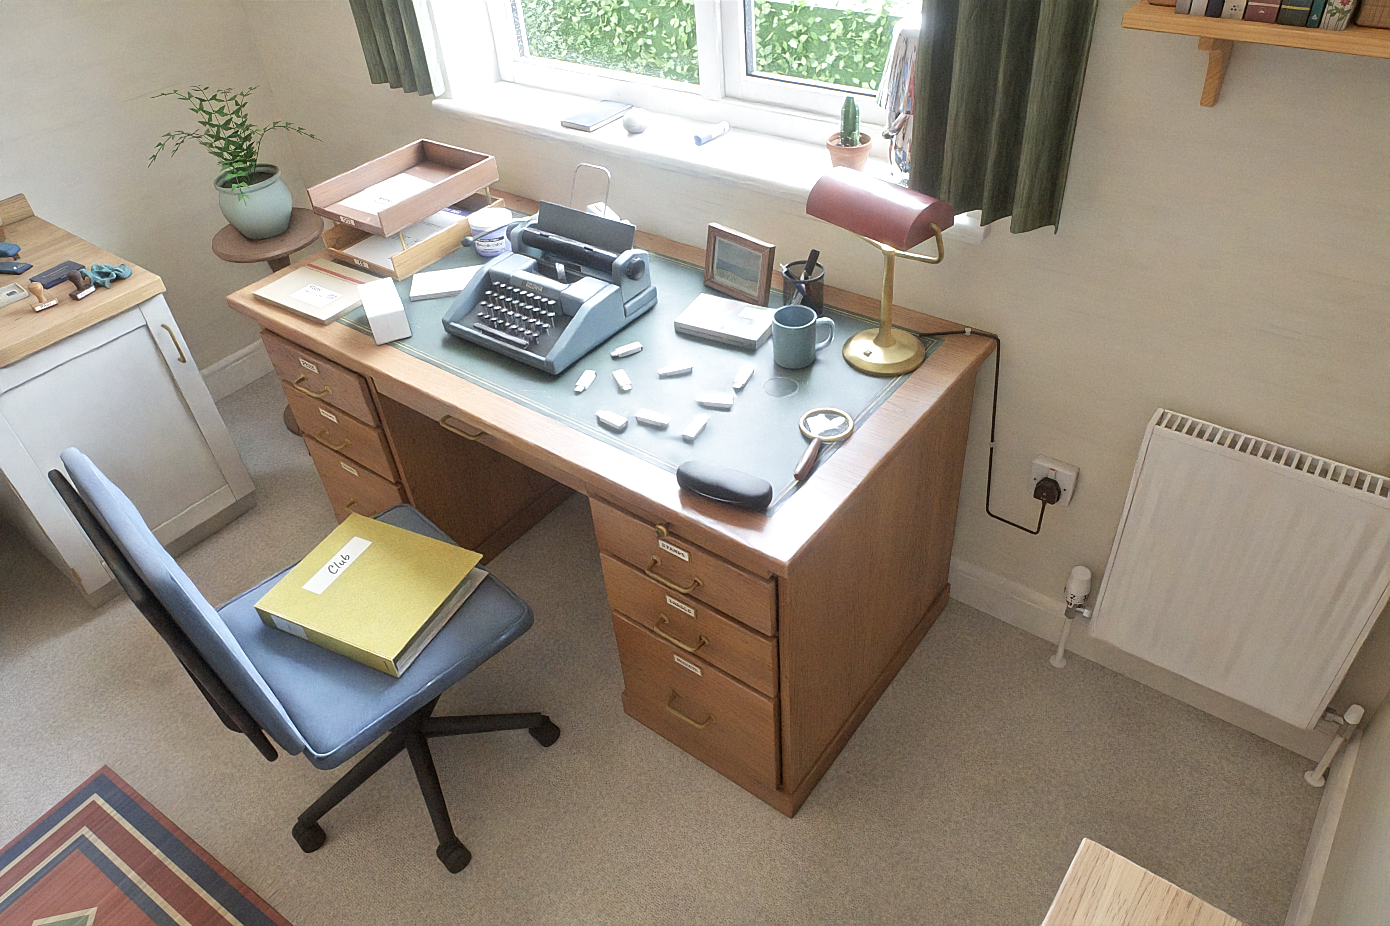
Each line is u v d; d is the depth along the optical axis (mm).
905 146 1713
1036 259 1657
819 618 1591
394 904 1760
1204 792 1817
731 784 1905
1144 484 1668
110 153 2629
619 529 1620
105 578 2345
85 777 2023
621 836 1835
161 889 1809
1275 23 1133
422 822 1887
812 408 1623
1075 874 856
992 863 1740
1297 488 1495
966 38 1408
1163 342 1595
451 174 2266
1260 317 1475
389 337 1884
